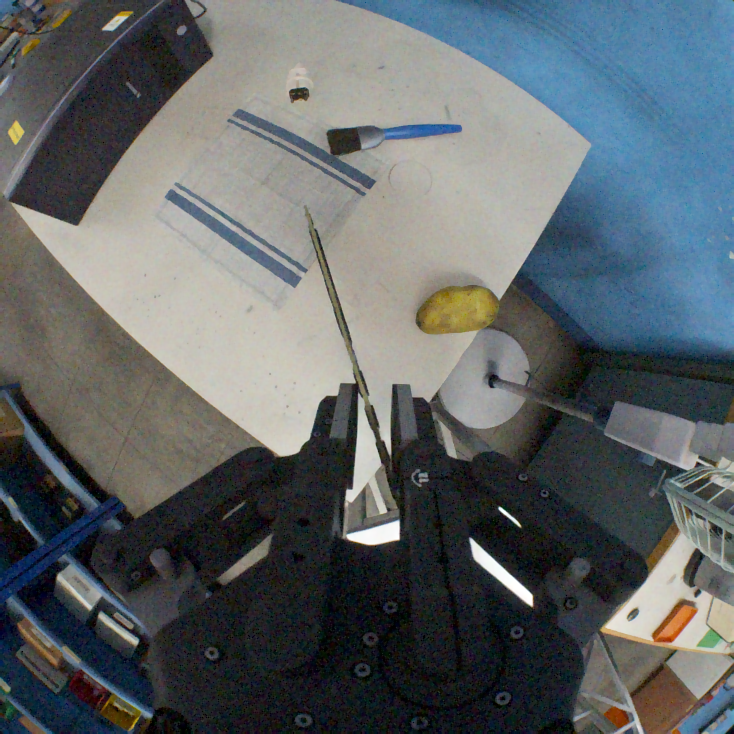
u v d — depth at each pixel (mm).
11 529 701
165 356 441
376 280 438
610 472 796
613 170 449
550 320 1264
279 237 431
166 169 422
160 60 321
